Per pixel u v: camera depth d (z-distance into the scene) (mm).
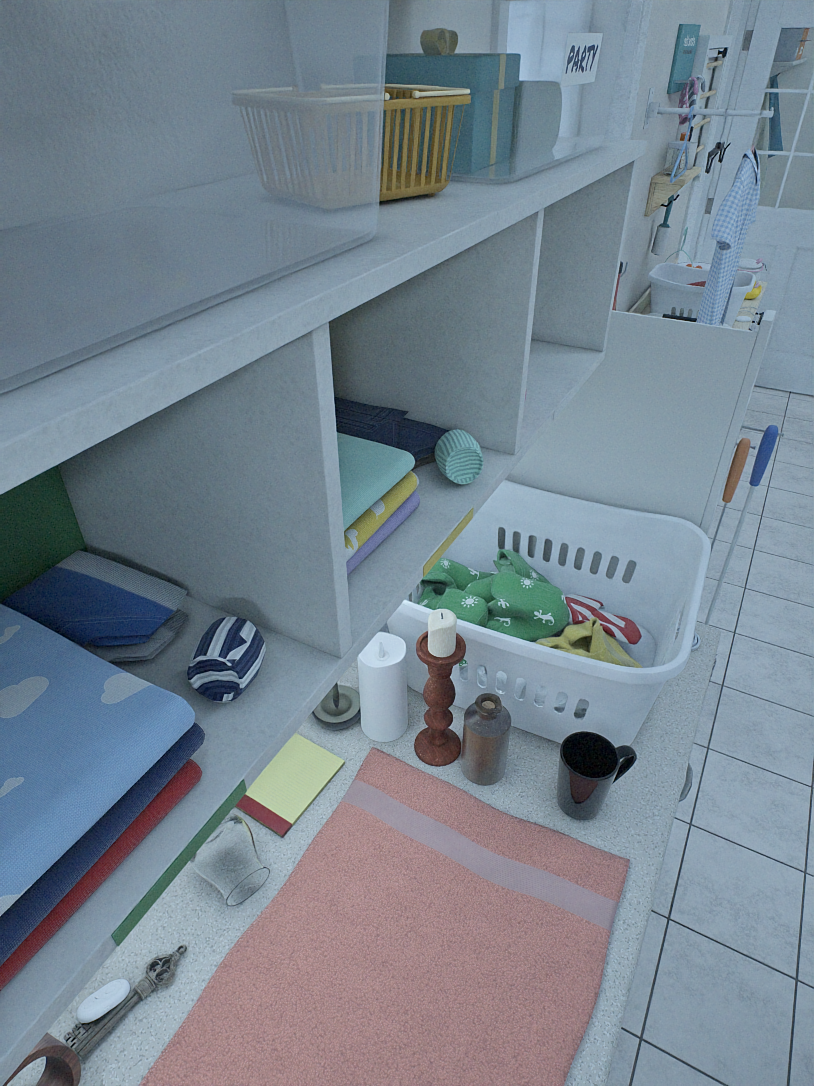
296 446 472
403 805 1030
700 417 1168
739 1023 1590
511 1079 758
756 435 3927
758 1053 1543
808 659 2516
